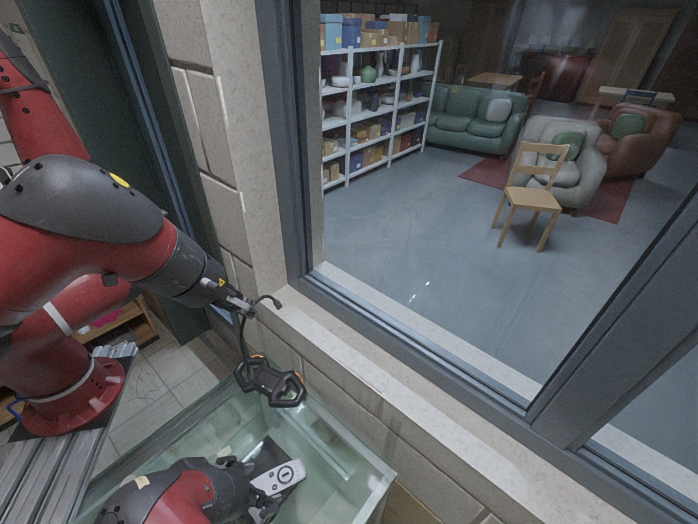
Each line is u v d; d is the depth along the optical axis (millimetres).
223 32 512
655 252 338
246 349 1148
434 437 595
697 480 550
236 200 684
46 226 265
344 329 792
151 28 579
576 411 481
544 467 560
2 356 551
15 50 465
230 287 483
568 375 471
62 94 1191
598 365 427
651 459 575
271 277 852
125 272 335
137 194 325
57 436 735
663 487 496
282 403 818
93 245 294
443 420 620
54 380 684
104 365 843
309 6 604
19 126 491
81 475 675
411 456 697
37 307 304
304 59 644
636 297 365
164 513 362
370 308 780
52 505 631
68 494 646
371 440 799
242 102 585
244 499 521
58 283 298
